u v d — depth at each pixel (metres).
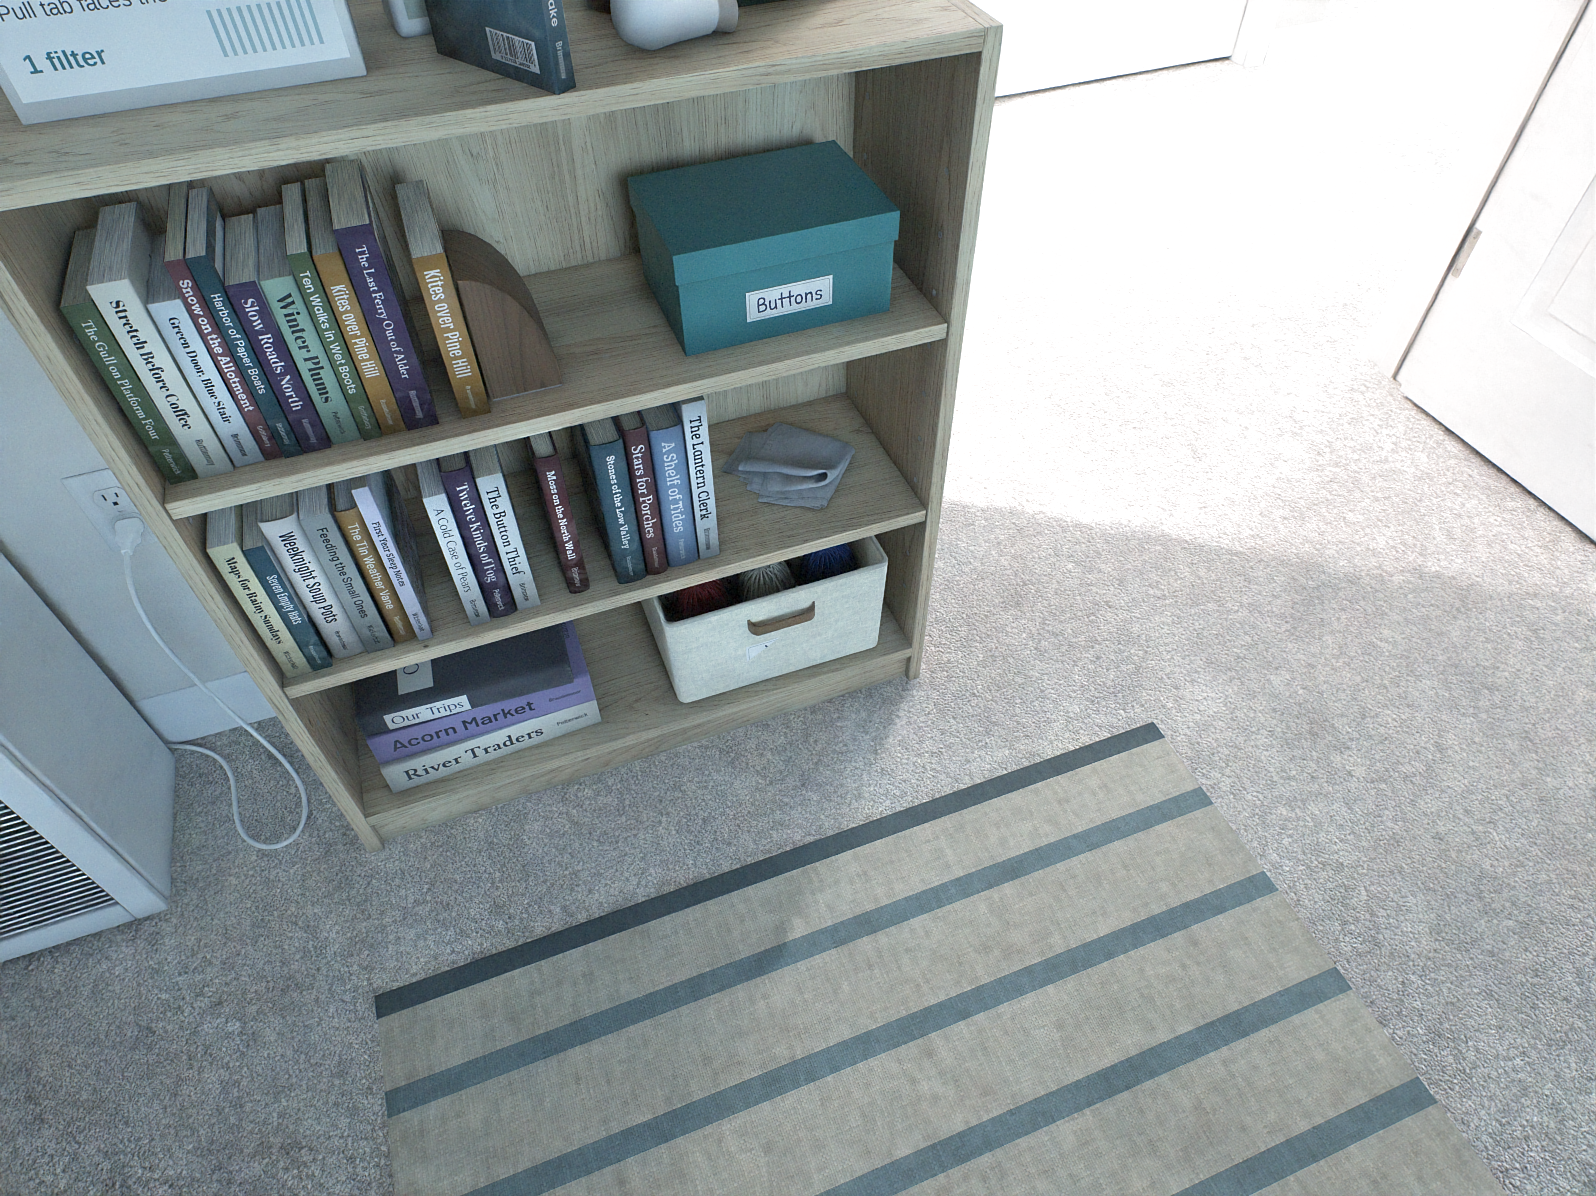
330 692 1.254
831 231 0.952
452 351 0.882
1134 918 1.223
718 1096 1.093
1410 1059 1.116
